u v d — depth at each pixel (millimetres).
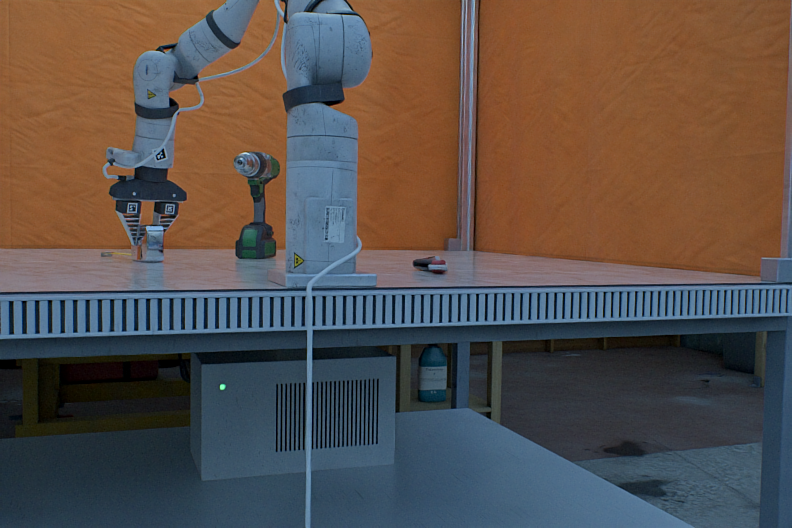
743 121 1416
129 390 2962
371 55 1031
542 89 2062
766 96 1361
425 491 1683
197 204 2210
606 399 3701
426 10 2400
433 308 1012
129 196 1481
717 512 2257
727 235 1450
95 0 2097
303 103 1001
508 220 2249
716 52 1471
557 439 2997
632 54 1705
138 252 1522
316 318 962
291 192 1030
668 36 1603
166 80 1440
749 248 1404
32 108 2064
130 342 932
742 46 1417
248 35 2227
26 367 2340
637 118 1691
